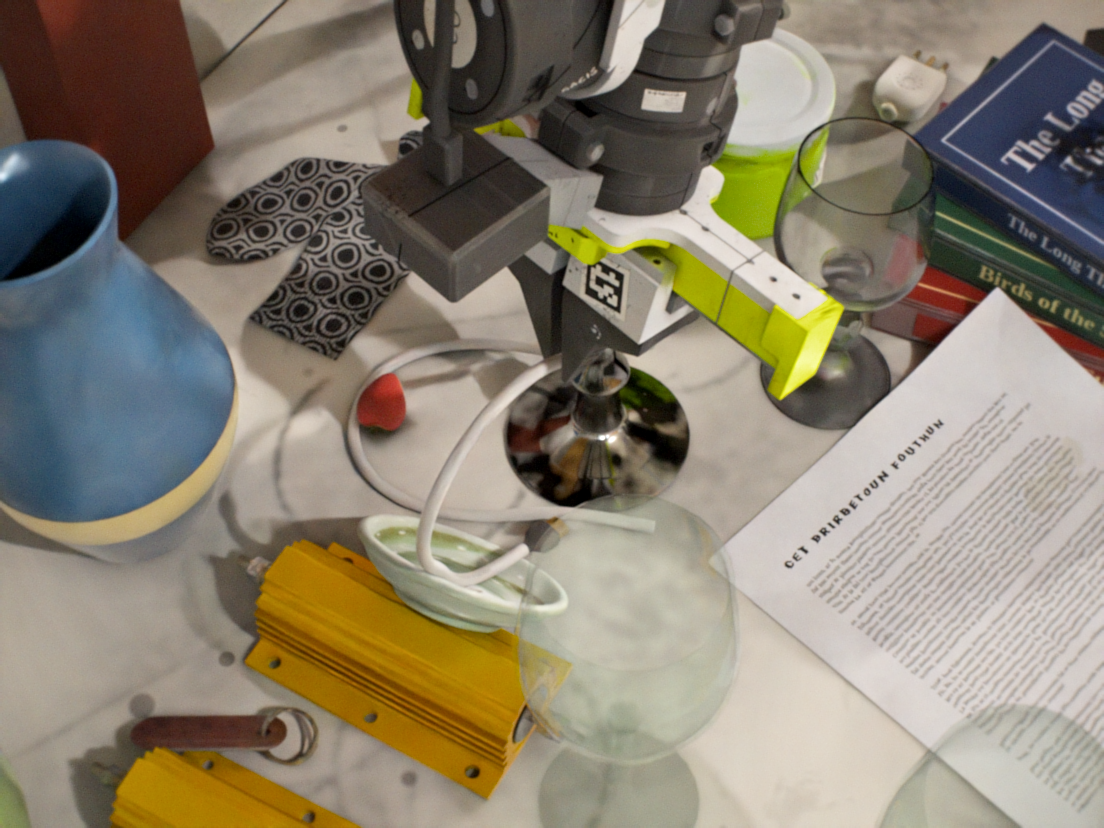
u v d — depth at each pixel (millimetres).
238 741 638
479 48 420
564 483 720
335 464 737
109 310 592
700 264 510
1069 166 737
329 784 639
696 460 733
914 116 859
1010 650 666
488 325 785
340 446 743
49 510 628
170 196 848
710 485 724
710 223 516
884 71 895
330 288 799
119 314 597
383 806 633
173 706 662
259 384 767
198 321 658
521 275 567
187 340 638
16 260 631
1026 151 744
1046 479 719
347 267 808
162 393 621
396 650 635
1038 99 767
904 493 717
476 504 721
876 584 689
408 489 727
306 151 865
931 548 699
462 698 623
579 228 510
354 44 920
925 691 656
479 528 714
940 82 869
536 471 725
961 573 690
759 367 765
